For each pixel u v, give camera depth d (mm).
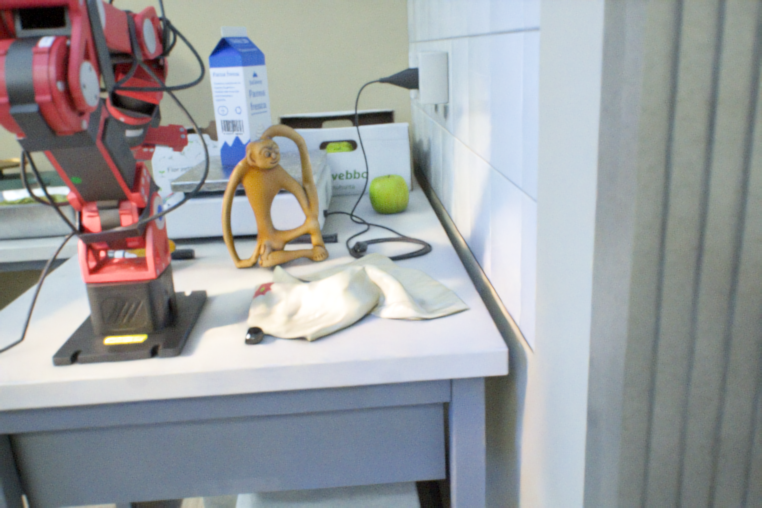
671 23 361
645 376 422
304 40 1755
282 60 1766
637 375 416
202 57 1754
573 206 507
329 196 1293
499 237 781
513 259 717
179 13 1721
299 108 1804
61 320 810
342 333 729
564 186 526
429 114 1399
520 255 689
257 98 1182
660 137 379
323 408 710
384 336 716
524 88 627
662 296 402
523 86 630
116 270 734
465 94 949
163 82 793
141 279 729
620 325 415
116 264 756
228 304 832
